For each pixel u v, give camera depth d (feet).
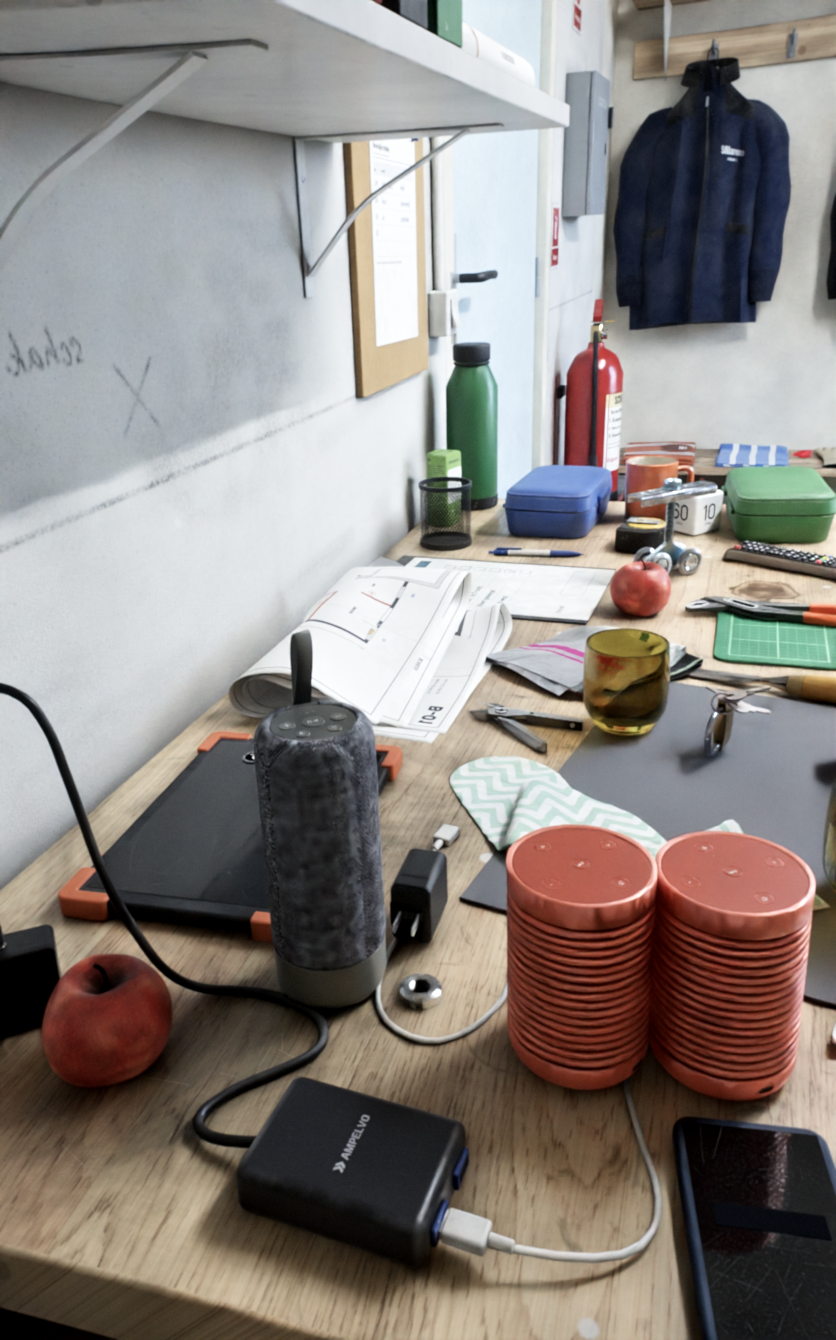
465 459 5.905
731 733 3.265
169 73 2.050
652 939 1.900
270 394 3.972
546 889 1.834
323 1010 2.185
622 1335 1.558
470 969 2.286
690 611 4.250
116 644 3.109
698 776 3.020
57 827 2.914
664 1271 1.643
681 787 2.964
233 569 3.788
